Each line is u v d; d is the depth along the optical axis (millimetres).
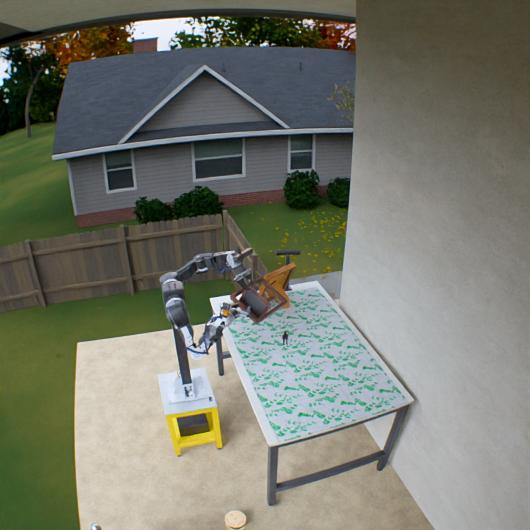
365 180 2339
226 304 2021
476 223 1520
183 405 2342
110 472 2310
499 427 1428
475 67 1312
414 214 1939
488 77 1262
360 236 2505
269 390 2129
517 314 1338
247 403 2967
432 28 1474
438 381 1878
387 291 2286
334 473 2157
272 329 2612
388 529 1918
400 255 2113
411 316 2077
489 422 1496
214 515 2079
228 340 2515
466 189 1545
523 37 1015
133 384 3106
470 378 1635
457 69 1415
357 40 2081
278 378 2212
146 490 2213
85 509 2000
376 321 2447
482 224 1486
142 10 2320
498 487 1380
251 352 2412
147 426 2720
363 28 1989
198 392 2434
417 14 1534
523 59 1058
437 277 1828
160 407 2900
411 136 1841
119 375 3190
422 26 1532
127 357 3400
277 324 2659
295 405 2027
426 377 1980
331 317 2719
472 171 1488
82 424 2670
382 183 2172
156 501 2143
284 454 2529
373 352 2387
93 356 3382
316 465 2434
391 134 1999
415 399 2091
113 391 3018
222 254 2290
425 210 1847
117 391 3021
